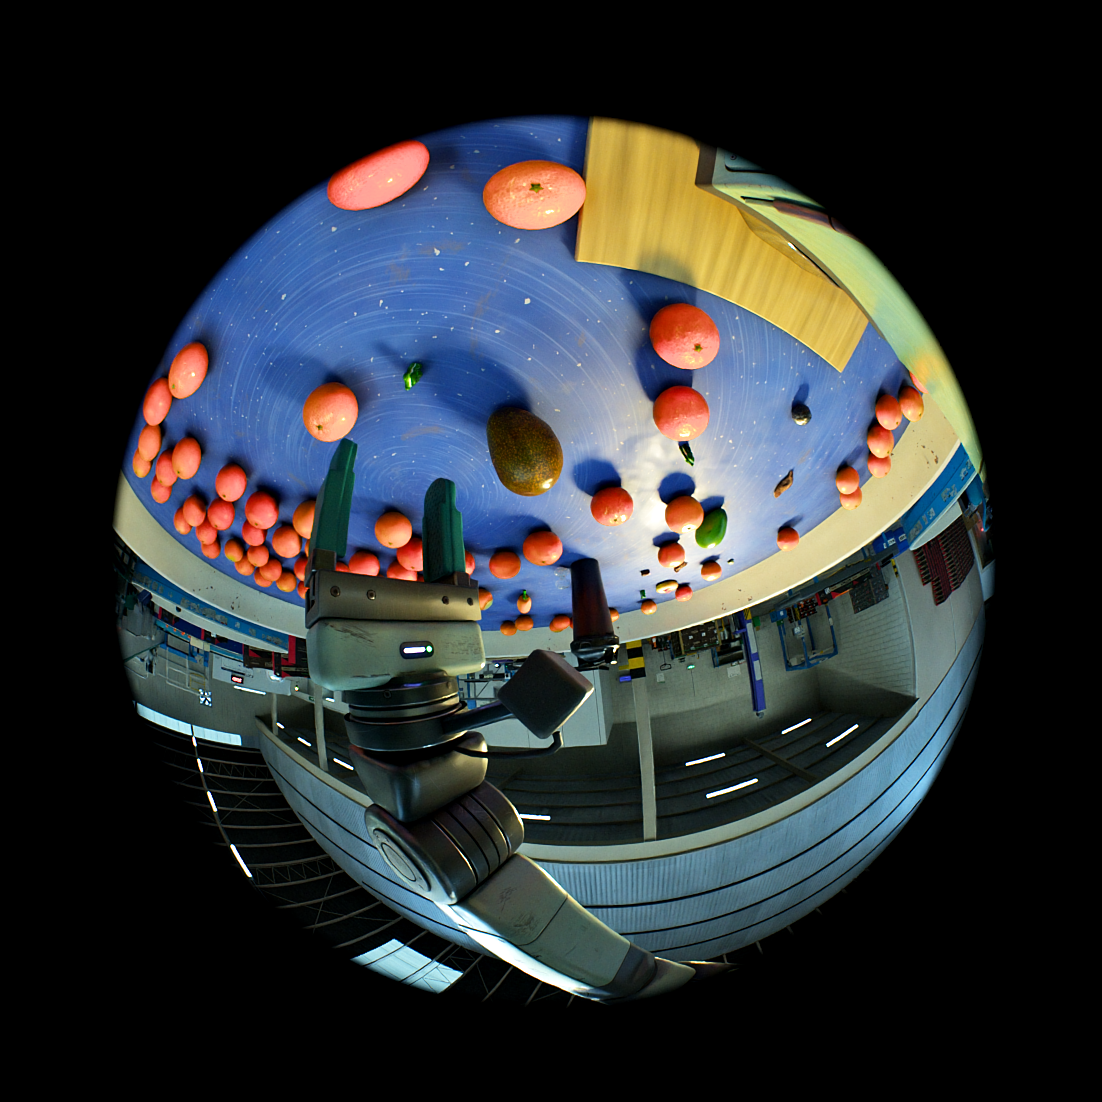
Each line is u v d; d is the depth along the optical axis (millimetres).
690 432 235
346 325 127
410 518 409
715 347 149
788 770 4359
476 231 87
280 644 1444
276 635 1392
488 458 319
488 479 354
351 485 116
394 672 101
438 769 91
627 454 331
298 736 9194
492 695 7445
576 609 575
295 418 188
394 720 93
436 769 90
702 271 107
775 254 60
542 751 88
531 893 72
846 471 299
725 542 599
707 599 948
